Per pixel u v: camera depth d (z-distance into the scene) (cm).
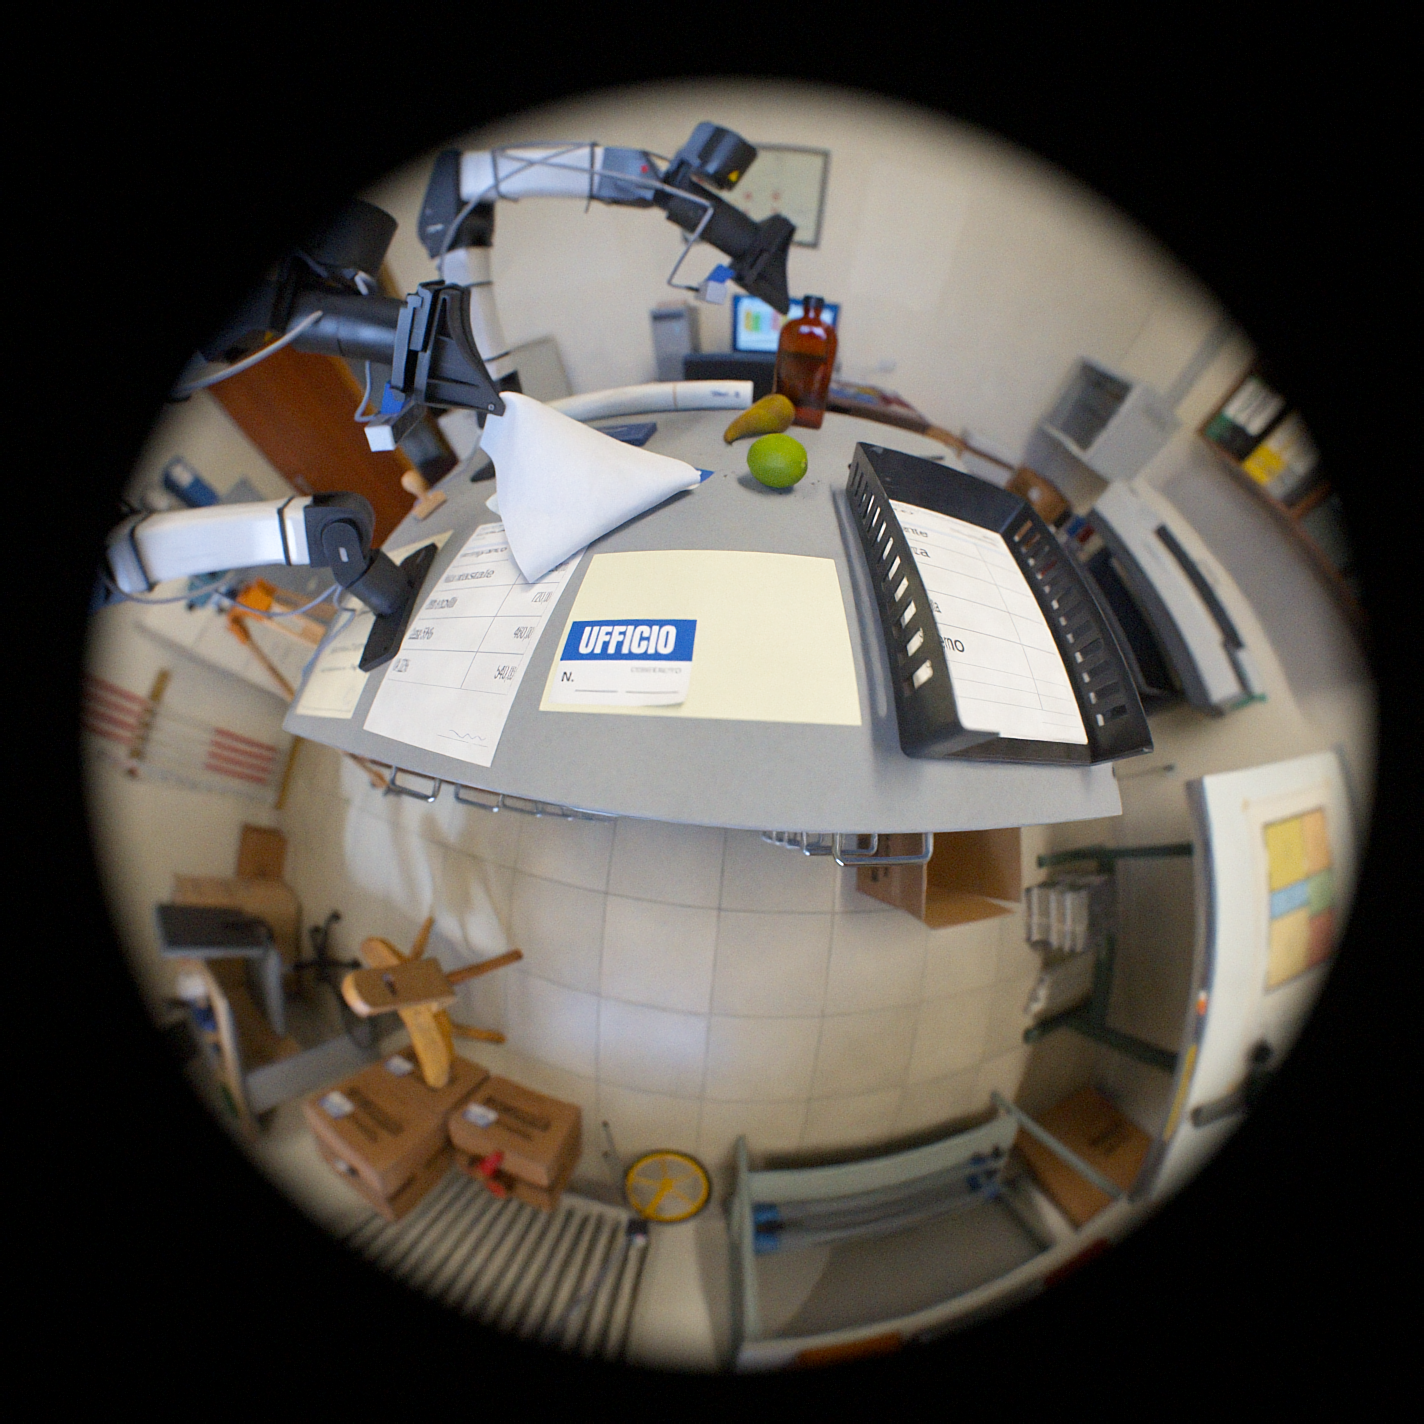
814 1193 34.2
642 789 17.7
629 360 109.2
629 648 20.9
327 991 54.7
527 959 80.4
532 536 21.1
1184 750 57.9
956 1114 52.2
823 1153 51.5
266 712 80.4
